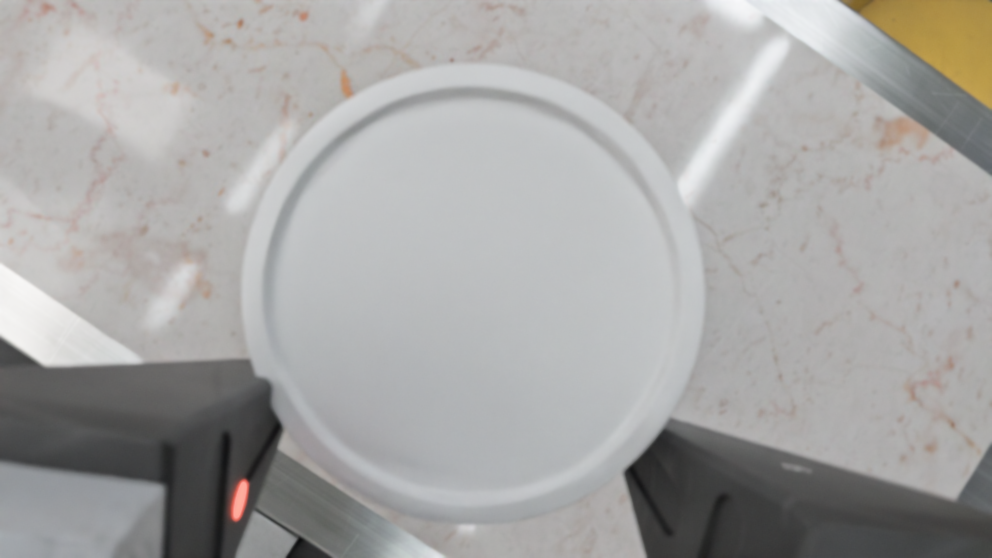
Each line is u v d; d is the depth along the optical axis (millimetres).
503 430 84
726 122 227
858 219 228
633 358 83
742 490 66
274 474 221
